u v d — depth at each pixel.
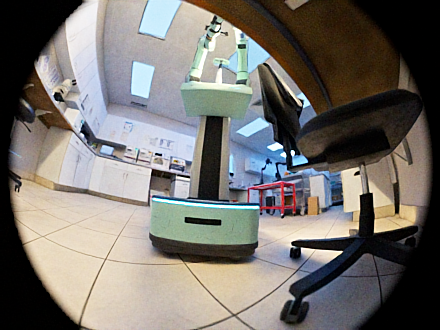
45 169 0.527
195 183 0.857
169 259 0.385
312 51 0.235
